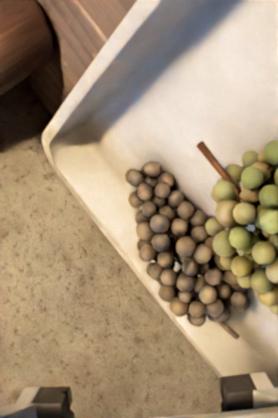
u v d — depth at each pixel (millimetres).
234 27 281
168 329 546
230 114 328
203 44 306
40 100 537
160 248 400
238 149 343
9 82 412
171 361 541
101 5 358
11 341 483
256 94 301
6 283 491
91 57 408
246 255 319
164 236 400
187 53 321
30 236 508
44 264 509
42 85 498
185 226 405
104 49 315
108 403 507
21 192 513
